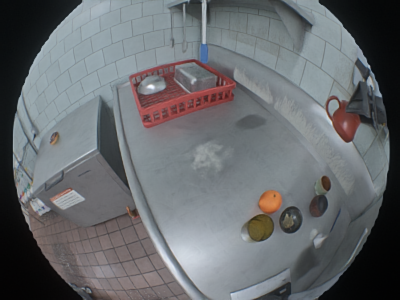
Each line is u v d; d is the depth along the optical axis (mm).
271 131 641
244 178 496
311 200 423
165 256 309
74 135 581
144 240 1042
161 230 384
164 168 518
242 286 260
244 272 294
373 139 180
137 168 514
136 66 898
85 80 705
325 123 433
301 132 584
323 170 502
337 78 291
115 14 447
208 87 770
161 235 362
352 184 324
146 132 625
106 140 742
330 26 136
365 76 67
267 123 674
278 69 571
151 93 797
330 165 459
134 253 945
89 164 553
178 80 873
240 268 305
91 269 670
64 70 499
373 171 187
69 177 505
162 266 900
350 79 221
